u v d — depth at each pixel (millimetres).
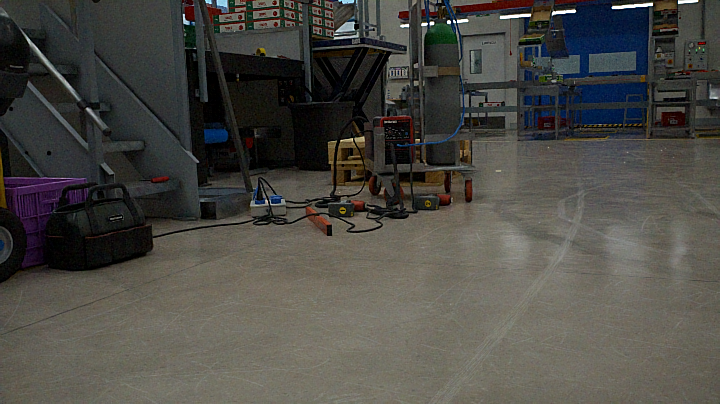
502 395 1277
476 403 1246
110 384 1394
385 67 7786
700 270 2152
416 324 1713
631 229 2877
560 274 2163
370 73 7414
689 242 2577
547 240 2707
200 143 5218
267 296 2023
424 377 1375
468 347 1537
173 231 3168
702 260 2284
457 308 1837
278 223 3302
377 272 2273
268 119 7024
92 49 2924
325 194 4451
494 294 1960
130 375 1439
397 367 1433
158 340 1659
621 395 1259
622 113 13752
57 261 2468
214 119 7175
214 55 4874
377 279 2180
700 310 1747
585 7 13783
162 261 2563
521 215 3338
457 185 4701
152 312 1898
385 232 3005
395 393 1302
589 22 13792
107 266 2509
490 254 2488
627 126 13735
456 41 3967
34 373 1470
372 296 1983
